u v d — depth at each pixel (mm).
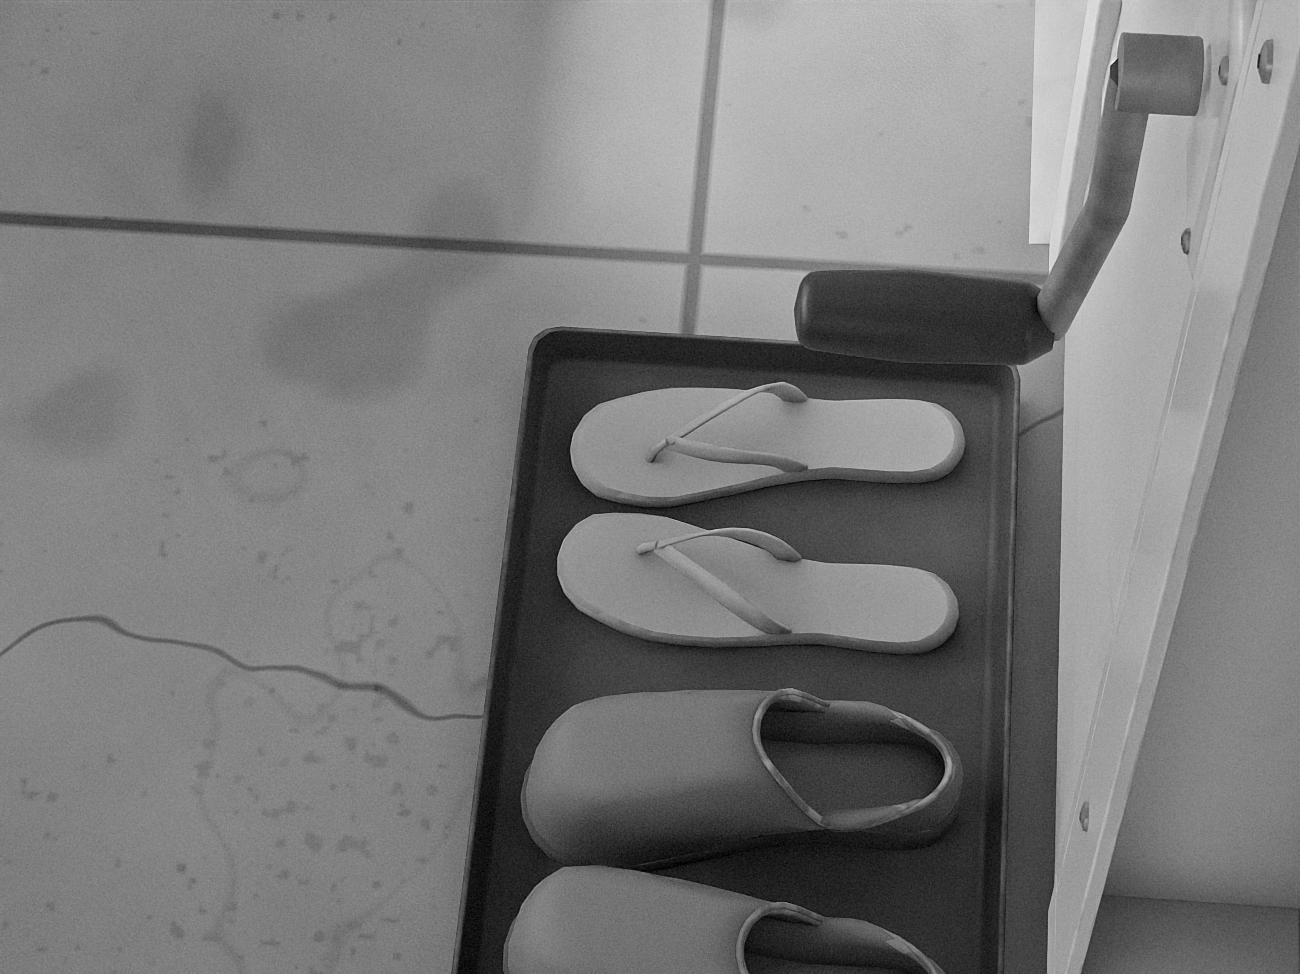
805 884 1955
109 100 2280
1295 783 923
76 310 2187
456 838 1978
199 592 2071
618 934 1843
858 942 1874
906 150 2247
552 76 2286
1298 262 702
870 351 972
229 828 1984
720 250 2205
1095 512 1845
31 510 2105
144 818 1988
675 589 2045
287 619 2059
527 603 2059
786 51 2294
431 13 2317
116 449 2128
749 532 2038
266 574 2077
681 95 2275
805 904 1948
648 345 2141
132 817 1988
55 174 2247
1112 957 991
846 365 2139
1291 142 598
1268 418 757
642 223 2218
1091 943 994
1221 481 783
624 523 2071
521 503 2080
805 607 2037
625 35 2304
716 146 2251
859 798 1954
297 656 2045
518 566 2065
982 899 1945
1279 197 613
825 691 2023
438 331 2173
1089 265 936
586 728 1917
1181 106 861
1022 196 2225
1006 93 2272
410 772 2002
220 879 1966
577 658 2038
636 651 2040
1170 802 940
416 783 1998
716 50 2296
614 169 2242
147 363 2163
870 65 2286
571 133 2259
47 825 1986
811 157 2245
